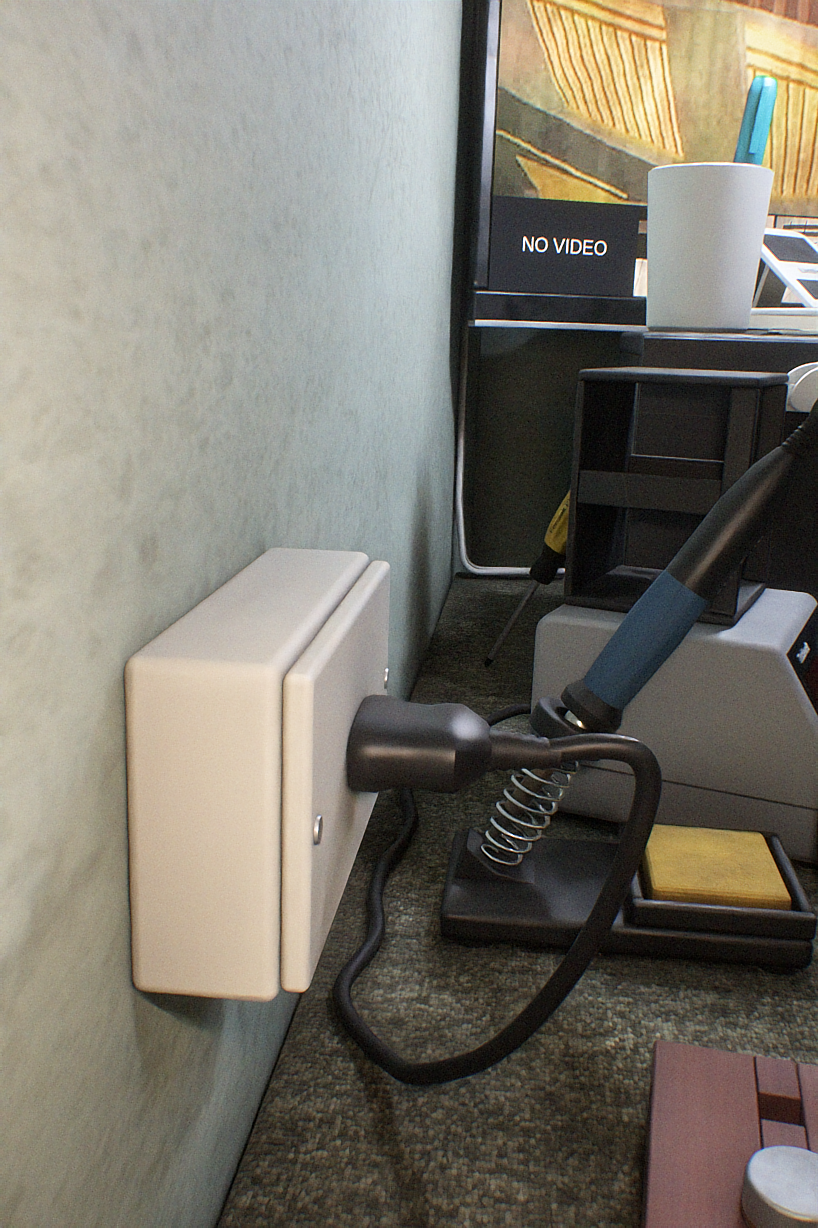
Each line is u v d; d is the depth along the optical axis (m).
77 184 0.184
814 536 0.667
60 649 0.188
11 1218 0.182
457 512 1.093
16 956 0.178
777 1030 0.403
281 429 0.341
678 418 0.660
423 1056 0.382
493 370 1.441
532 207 0.906
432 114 0.711
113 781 0.216
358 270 0.465
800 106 0.947
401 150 0.575
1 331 0.161
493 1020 0.403
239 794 0.219
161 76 0.221
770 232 0.773
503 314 0.919
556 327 0.932
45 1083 0.193
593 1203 0.320
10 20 0.159
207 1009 0.295
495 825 0.469
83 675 0.198
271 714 0.215
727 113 0.932
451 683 0.788
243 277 0.288
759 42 0.925
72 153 0.182
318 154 0.372
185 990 0.231
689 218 0.642
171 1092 0.267
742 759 0.520
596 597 0.561
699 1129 0.299
